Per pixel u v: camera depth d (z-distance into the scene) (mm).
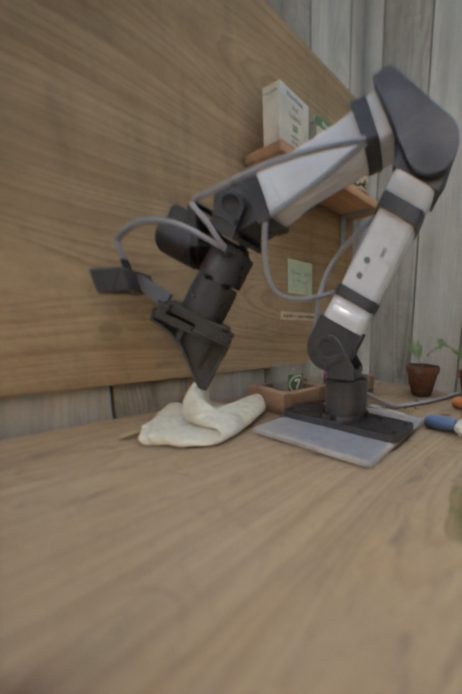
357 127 349
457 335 747
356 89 788
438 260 751
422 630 153
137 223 357
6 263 345
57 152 365
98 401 445
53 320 383
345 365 388
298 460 336
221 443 373
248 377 646
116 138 407
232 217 365
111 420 438
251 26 530
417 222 359
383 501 264
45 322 377
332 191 394
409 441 405
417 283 792
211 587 172
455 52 667
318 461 335
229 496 262
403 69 741
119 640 142
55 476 282
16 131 338
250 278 598
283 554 199
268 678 130
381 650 143
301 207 396
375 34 772
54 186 367
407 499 269
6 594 163
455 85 676
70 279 390
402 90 321
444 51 680
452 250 727
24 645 139
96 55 380
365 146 341
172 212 399
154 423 405
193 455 337
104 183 403
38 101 348
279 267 650
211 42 483
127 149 418
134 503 247
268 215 365
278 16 568
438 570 191
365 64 799
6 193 338
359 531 224
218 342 411
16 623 148
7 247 344
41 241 365
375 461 334
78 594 165
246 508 246
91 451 337
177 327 395
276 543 209
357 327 386
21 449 335
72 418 424
